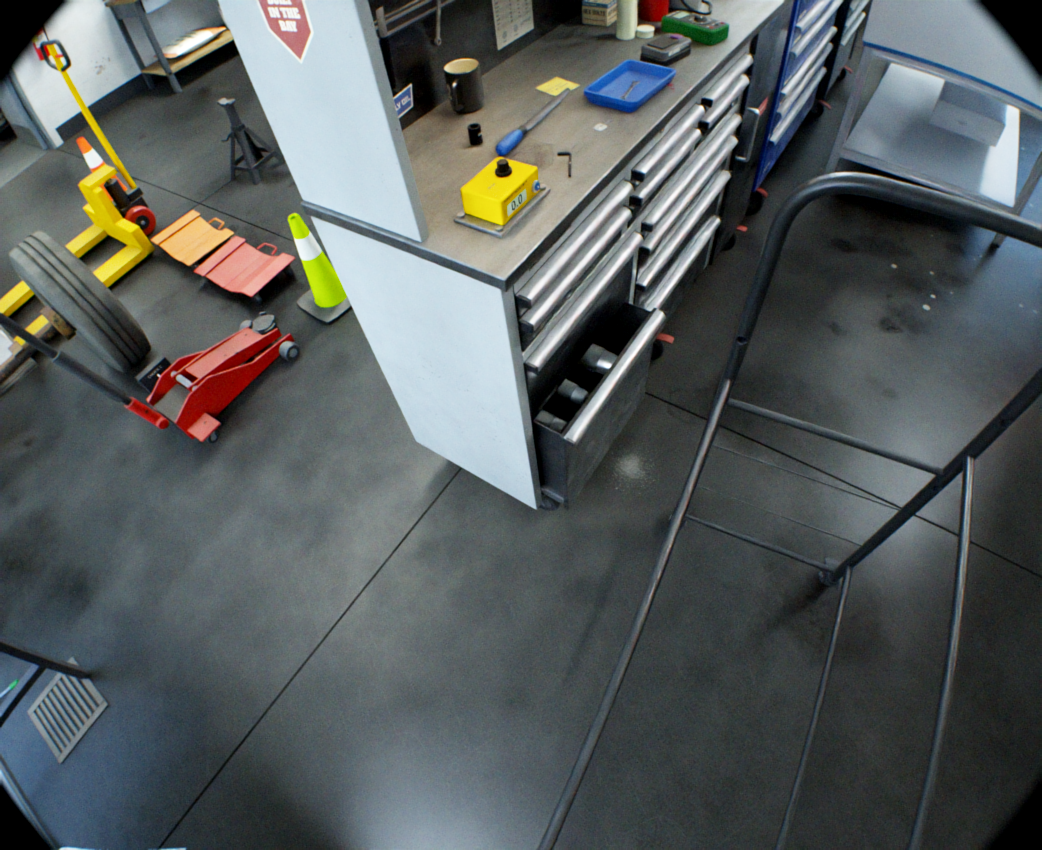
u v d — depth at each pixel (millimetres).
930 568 1599
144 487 2051
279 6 705
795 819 1283
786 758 1368
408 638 1648
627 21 1352
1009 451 1784
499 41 1322
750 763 1372
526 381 1193
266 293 2622
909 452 1827
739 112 1682
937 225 2479
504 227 950
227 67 4549
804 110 2667
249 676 1619
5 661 1683
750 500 1792
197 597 1778
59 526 1985
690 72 1252
